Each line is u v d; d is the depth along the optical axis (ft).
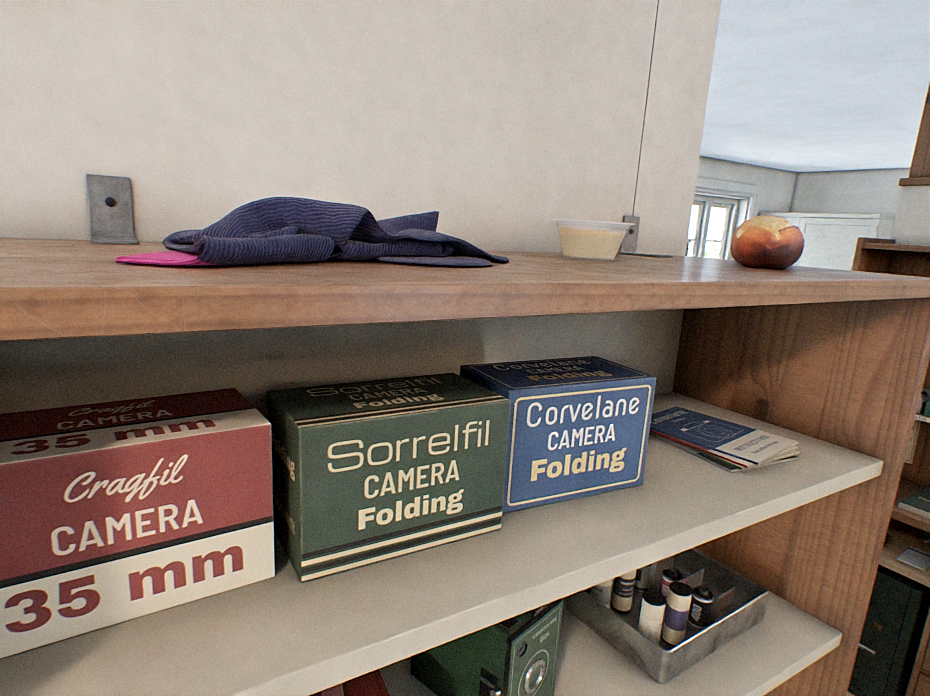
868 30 6.974
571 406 1.564
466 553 1.350
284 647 1.026
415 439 1.268
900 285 1.751
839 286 1.560
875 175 19.490
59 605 0.997
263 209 1.223
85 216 1.507
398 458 1.257
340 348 1.879
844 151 16.149
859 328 2.122
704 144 16.293
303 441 1.135
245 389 1.747
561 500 1.628
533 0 2.053
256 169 1.698
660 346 2.727
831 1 6.198
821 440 2.258
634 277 1.255
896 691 7.108
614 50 2.291
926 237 7.424
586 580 1.331
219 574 1.150
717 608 2.222
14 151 1.403
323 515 1.194
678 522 1.551
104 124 1.484
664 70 2.455
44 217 1.462
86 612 1.024
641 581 2.407
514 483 1.537
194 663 0.979
